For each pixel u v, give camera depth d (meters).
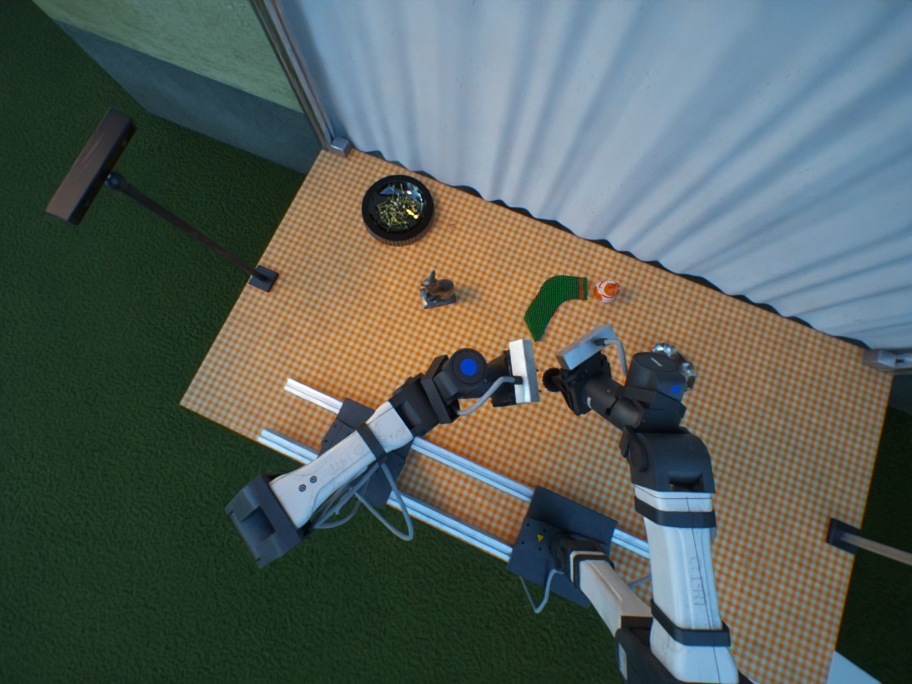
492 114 0.723
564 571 0.691
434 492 0.861
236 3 0.973
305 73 0.800
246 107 1.449
